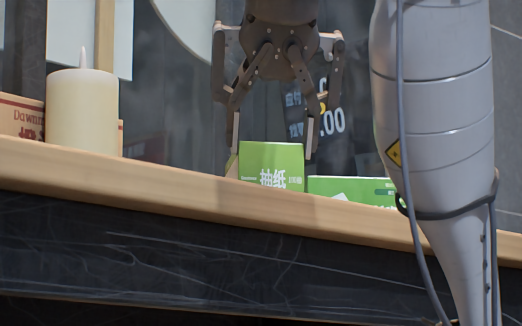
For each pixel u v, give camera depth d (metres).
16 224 0.865
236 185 0.976
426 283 0.770
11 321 1.427
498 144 2.372
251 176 1.185
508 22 2.439
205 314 1.653
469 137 0.819
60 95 1.136
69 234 0.898
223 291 1.006
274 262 1.053
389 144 0.835
